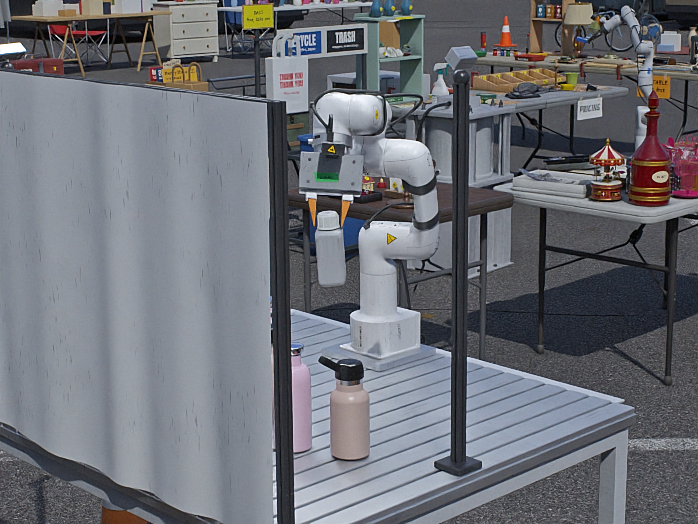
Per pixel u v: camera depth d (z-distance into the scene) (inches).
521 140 468.49
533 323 248.68
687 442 189.97
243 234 78.56
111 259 88.66
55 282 94.11
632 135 477.33
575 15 437.89
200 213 81.90
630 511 167.54
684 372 220.15
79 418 95.30
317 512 87.33
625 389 212.26
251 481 81.59
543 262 227.17
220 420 84.00
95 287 91.18
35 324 96.95
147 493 91.72
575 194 209.21
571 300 263.97
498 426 102.23
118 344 89.69
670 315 211.41
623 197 209.24
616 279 279.57
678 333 241.55
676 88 618.99
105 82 87.33
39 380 97.71
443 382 112.40
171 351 85.81
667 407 204.03
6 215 97.93
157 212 84.65
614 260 216.98
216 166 79.76
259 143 76.25
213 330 83.00
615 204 203.93
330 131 101.01
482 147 281.73
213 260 81.69
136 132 85.10
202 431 85.53
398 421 103.66
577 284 275.92
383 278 116.84
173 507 89.72
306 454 97.41
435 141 281.83
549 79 364.57
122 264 88.16
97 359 92.47
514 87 354.65
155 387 88.10
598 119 519.08
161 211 84.25
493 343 236.80
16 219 96.90
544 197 211.31
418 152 110.98
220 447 84.55
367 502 88.79
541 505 169.57
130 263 87.79
